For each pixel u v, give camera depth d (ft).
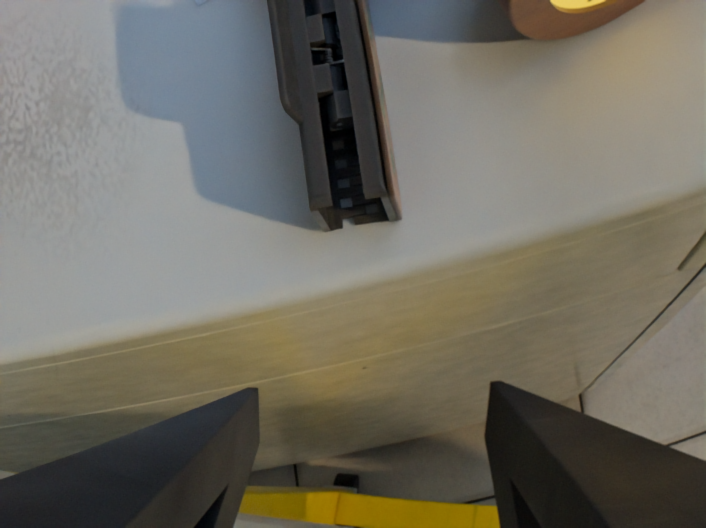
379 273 0.975
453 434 3.379
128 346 1.114
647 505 0.232
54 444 1.976
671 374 3.041
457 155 0.971
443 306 1.156
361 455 3.512
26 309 1.132
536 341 1.595
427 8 1.037
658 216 0.920
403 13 1.048
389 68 1.036
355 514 2.838
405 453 3.438
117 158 1.146
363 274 0.981
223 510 0.398
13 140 1.215
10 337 1.129
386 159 0.894
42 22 1.254
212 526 0.385
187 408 1.680
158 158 1.123
